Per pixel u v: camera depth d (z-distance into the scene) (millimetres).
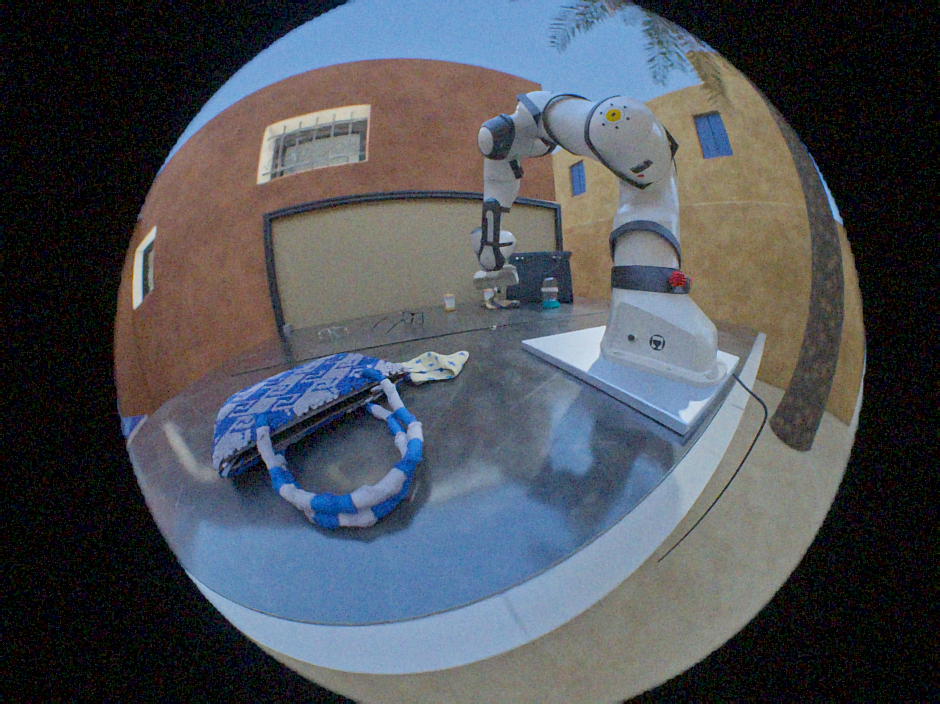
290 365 402
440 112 1040
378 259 1063
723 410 171
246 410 159
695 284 2225
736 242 1523
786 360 1152
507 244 699
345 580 66
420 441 157
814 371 483
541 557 87
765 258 1220
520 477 144
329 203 832
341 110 793
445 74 906
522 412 224
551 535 99
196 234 576
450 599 67
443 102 1013
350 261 1004
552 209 1372
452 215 1144
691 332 209
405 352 442
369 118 888
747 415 1111
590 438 175
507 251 719
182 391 239
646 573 480
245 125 442
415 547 94
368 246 1020
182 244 512
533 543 96
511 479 143
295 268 884
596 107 164
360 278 1053
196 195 447
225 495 84
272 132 650
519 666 245
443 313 921
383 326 742
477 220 1208
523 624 55
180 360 699
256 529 73
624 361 279
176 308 609
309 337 688
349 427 203
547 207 1337
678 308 227
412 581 74
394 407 208
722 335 430
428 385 295
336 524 95
